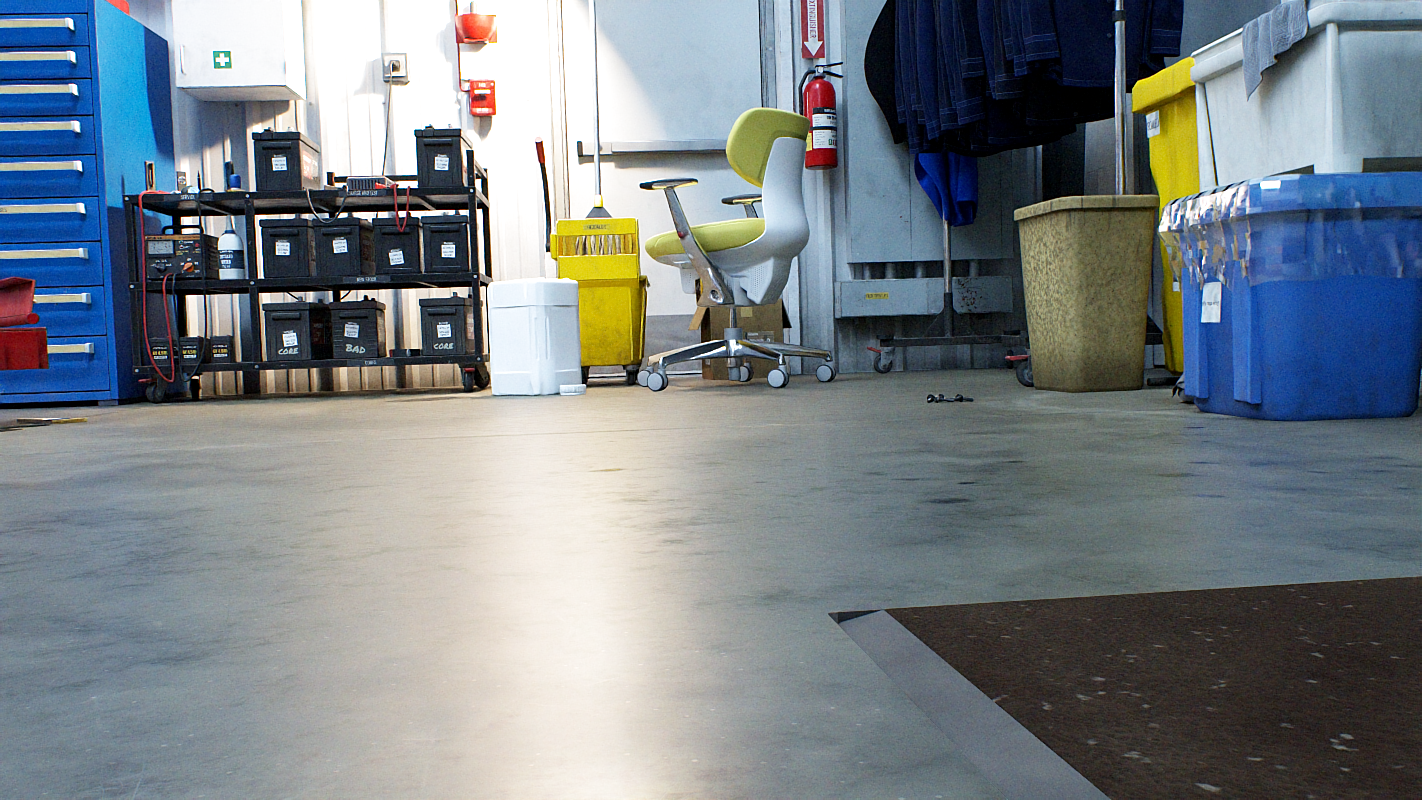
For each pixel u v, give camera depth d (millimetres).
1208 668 579
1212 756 462
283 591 881
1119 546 949
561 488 1449
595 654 674
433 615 786
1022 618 691
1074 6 3587
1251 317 2071
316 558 1017
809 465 1611
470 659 672
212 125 5129
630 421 2608
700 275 4108
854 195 5204
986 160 5241
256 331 4448
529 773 491
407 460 1876
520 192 5238
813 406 2931
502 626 749
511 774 490
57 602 869
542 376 4063
